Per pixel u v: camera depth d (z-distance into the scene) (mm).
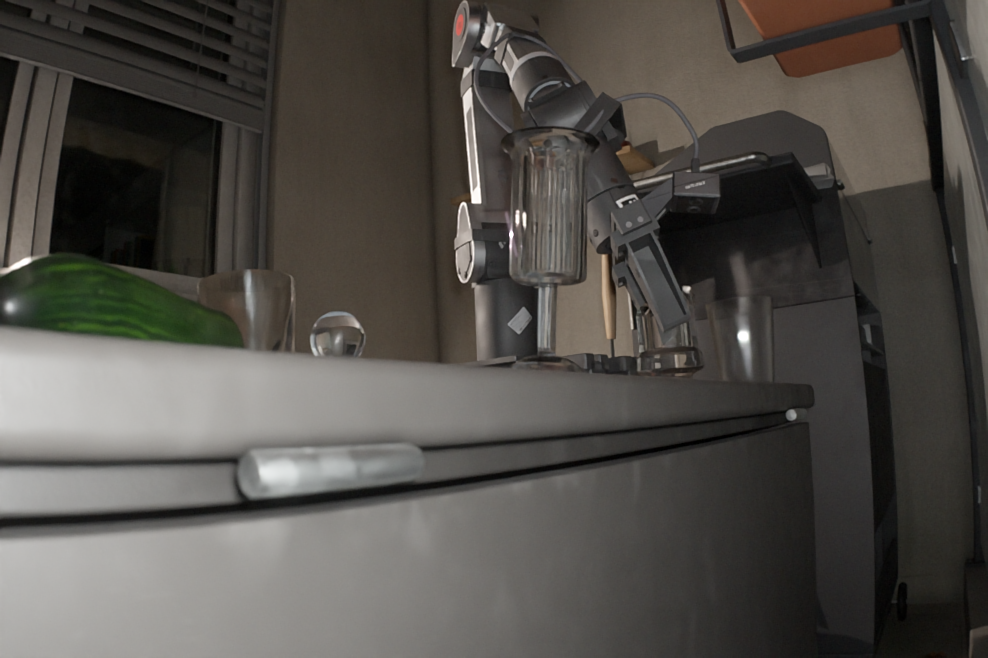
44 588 121
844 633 988
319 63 2120
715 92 1893
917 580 1432
